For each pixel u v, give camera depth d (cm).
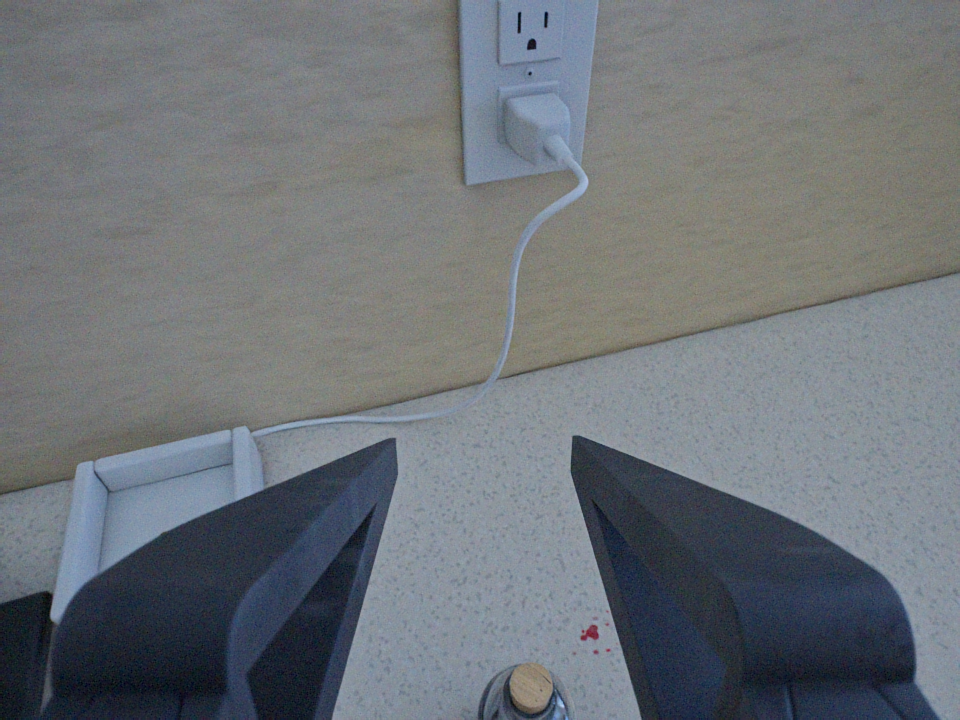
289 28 27.1
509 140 32.2
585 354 48.2
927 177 46.3
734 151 39.2
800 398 45.2
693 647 10.4
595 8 30.1
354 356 41.1
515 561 36.3
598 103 34.0
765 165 40.7
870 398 45.2
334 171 32.1
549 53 30.7
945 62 39.4
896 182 45.7
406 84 30.2
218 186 30.8
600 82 33.2
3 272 30.5
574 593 35.0
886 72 38.6
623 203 39.3
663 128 36.4
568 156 29.0
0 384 34.6
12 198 28.3
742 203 42.4
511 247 39.0
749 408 44.6
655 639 10.5
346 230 34.6
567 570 35.9
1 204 28.4
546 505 39.0
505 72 30.8
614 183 38.0
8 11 23.8
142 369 36.8
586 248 40.9
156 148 28.8
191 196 30.8
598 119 34.7
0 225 29.0
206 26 26.1
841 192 44.6
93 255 31.3
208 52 26.8
